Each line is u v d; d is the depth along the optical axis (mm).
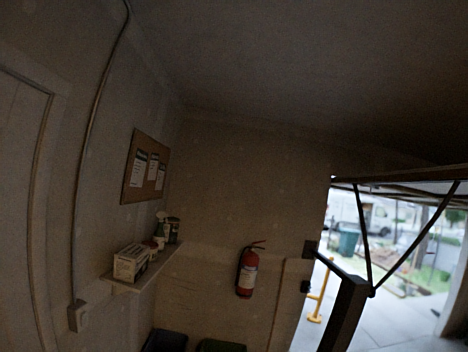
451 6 269
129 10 586
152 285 1511
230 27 695
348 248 6073
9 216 320
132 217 1057
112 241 861
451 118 811
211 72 1085
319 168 1681
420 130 1116
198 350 1583
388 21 454
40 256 412
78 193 576
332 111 1275
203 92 1379
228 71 1049
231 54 884
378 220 11330
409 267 4837
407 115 998
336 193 11495
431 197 1224
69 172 540
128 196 956
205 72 1093
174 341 1544
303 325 2339
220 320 1605
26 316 331
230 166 1679
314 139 1694
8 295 286
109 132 728
